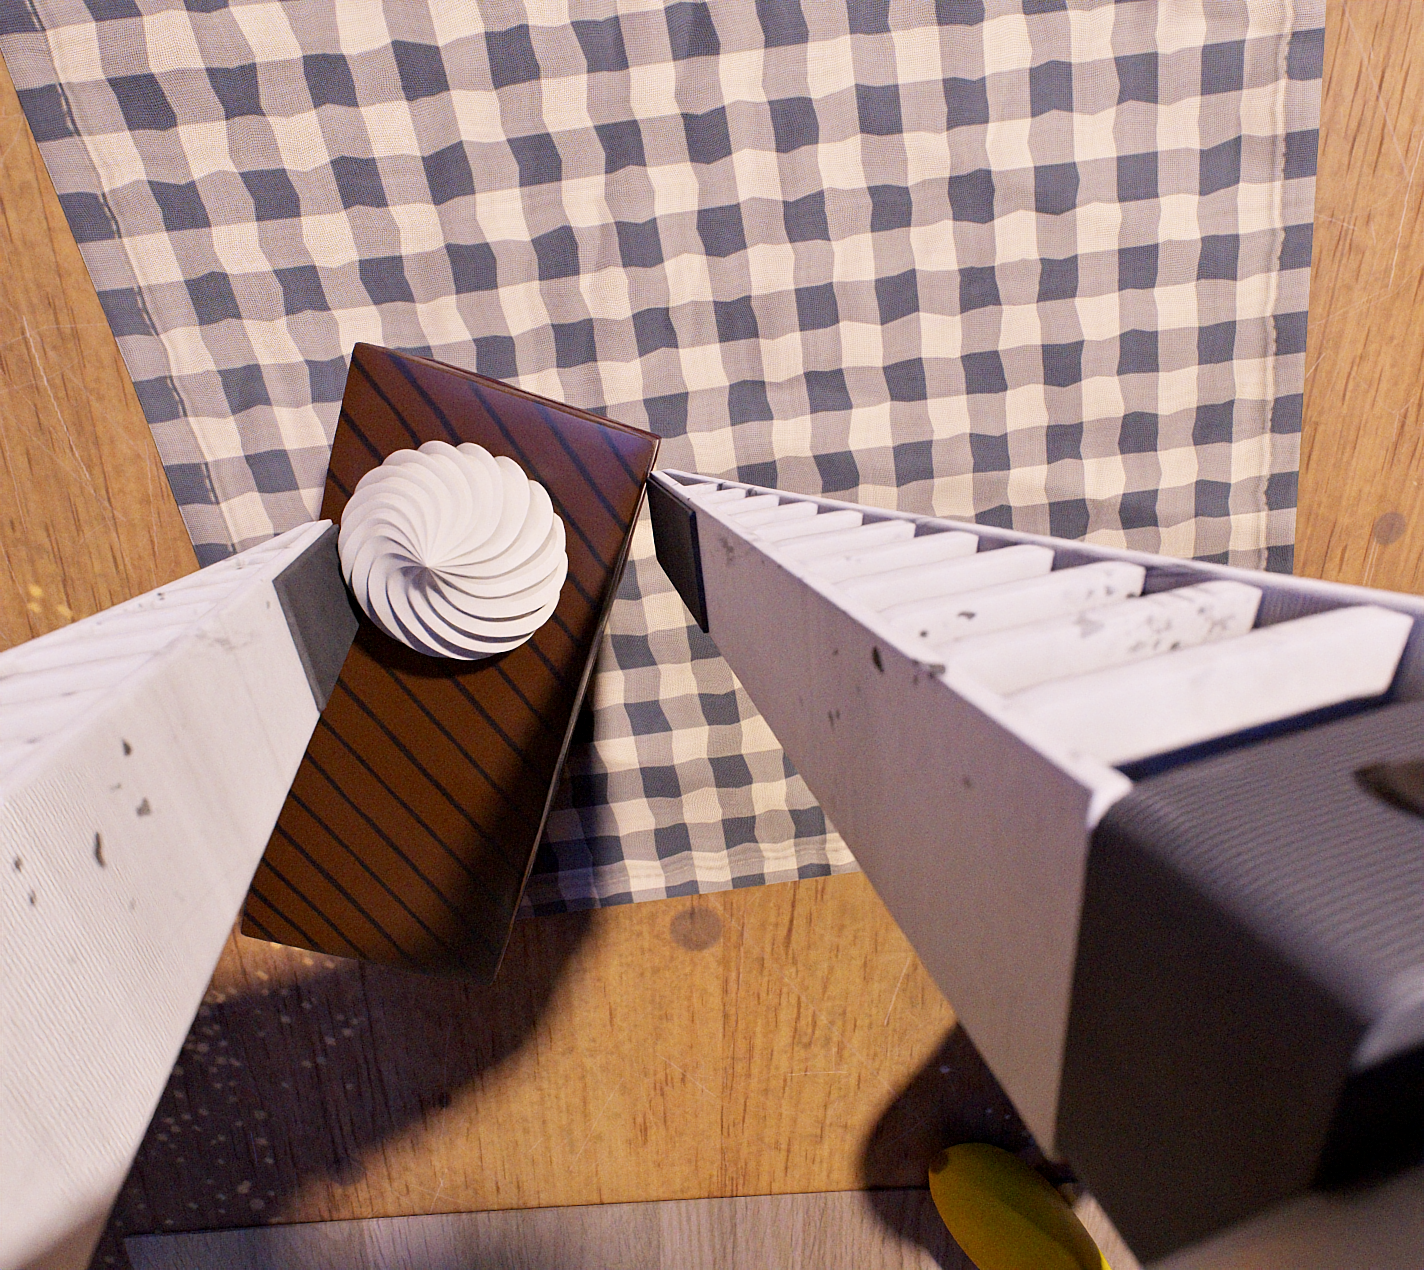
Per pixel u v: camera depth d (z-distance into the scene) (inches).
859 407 6.71
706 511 3.93
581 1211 9.06
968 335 6.60
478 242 6.15
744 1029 8.55
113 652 2.88
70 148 5.81
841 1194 9.26
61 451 6.43
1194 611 2.17
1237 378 6.86
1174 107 6.22
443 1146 8.73
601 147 6.02
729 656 4.03
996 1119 9.17
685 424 6.65
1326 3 6.14
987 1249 8.25
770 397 6.64
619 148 6.03
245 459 6.49
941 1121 9.13
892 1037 8.73
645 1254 9.32
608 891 7.88
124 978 2.01
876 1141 9.14
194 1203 8.71
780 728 3.31
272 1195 8.75
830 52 5.95
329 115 5.84
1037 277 6.51
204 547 6.66
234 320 6.19
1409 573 7.55
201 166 5.88
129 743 2.24
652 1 5.78
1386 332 6.89
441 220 6.09
